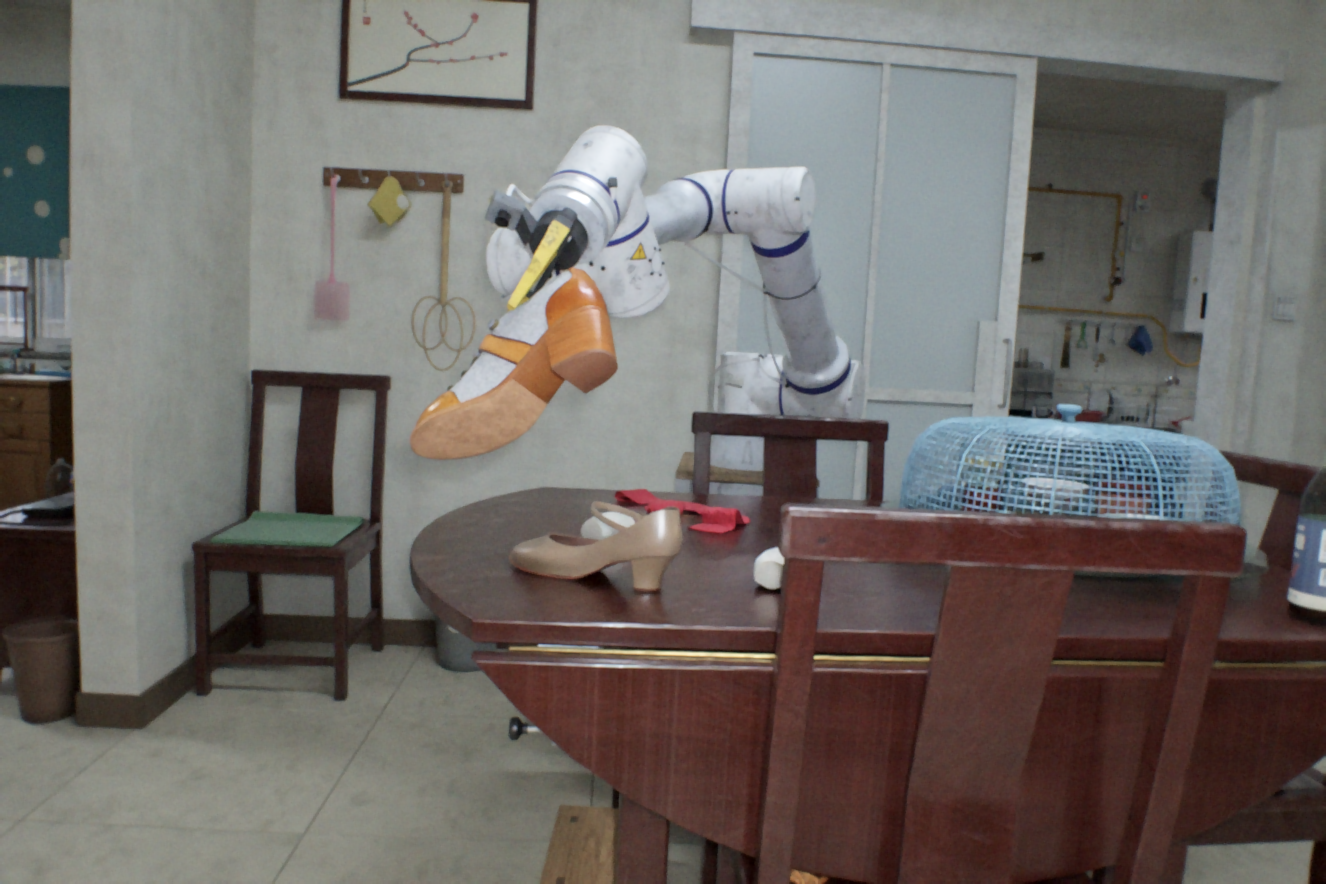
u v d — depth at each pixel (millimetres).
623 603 998
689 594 1049
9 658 2340
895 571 1213
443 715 2396
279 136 2723
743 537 1385
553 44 2740
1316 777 1289
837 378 1953
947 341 2871
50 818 1762
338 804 1905
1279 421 3020
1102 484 1459
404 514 2879
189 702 2370
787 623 804
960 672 841
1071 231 4867
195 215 2382
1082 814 946
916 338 2864
